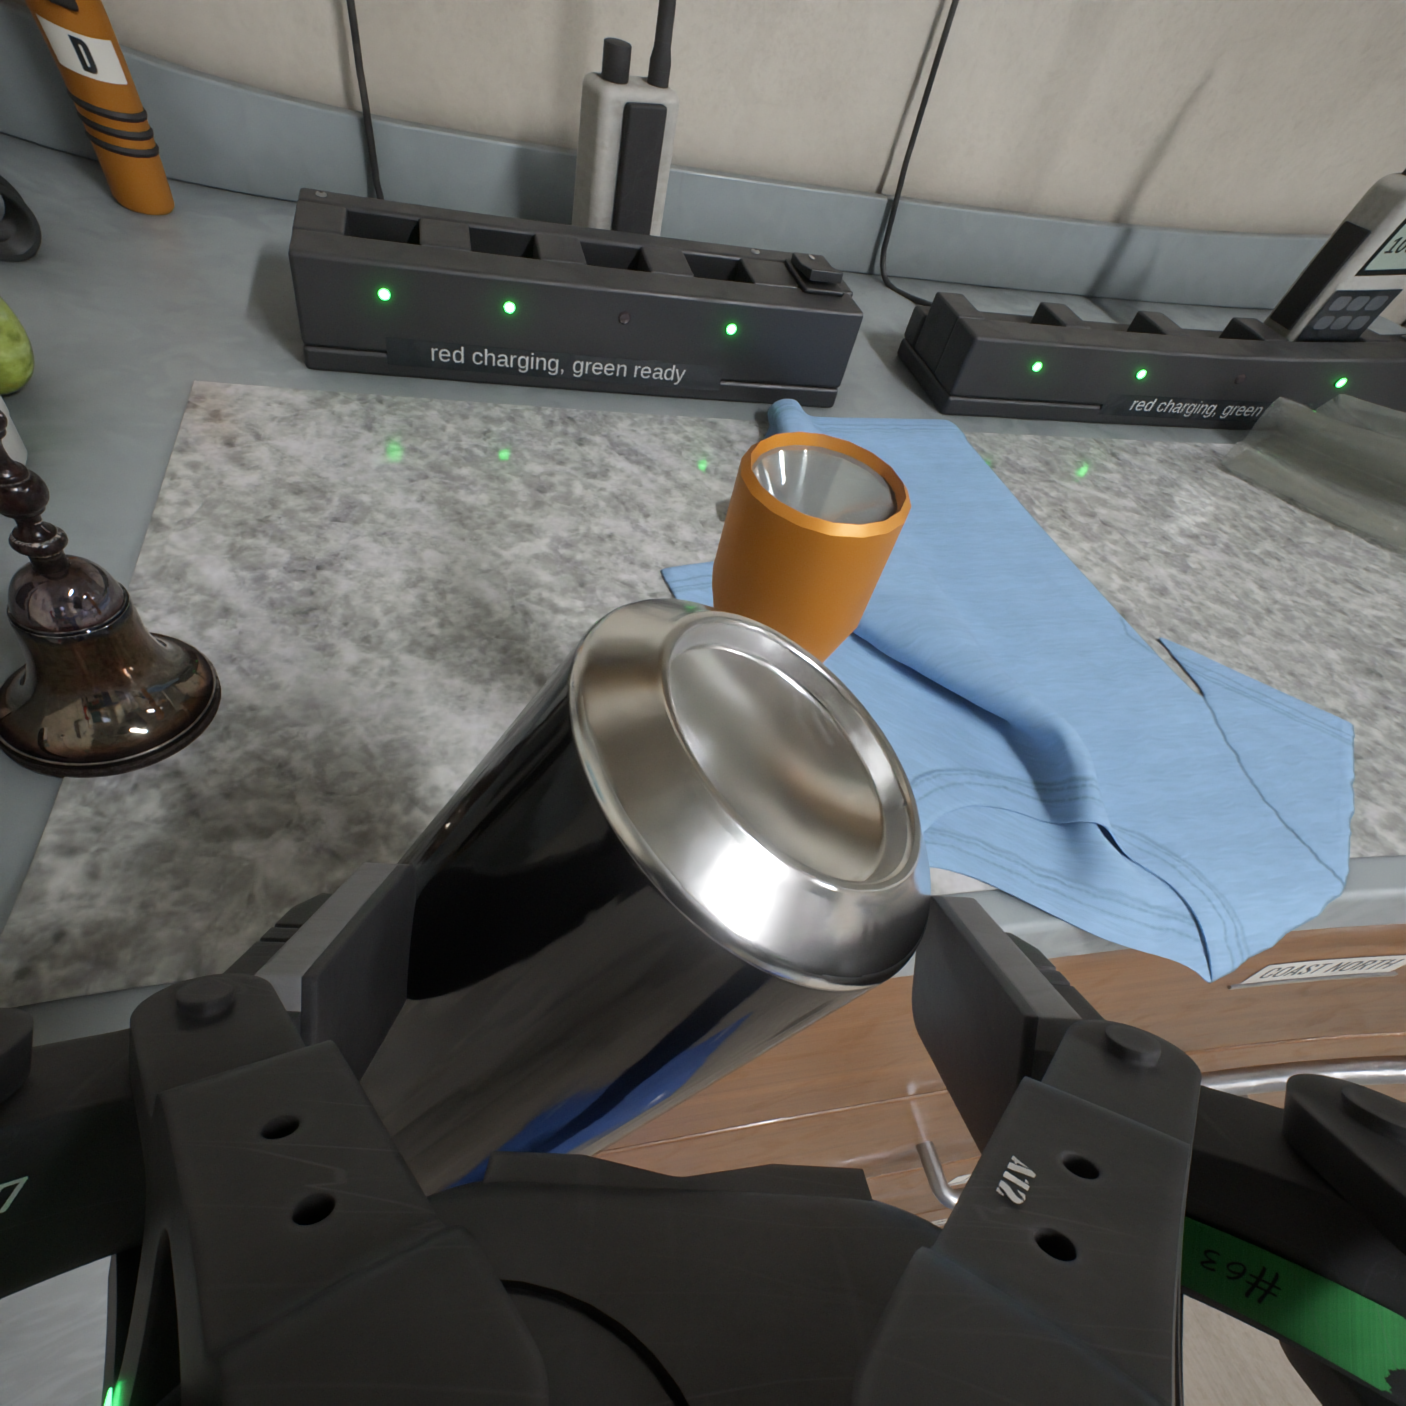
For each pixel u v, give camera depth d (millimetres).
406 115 624
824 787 134
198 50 586
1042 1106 71
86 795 285
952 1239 57
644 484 472
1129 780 379
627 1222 64
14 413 412
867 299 724
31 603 262
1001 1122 69
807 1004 108
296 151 614
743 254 562
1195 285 846
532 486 450
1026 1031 98
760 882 101
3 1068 79
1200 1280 86
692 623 124
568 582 403
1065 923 326
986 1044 107
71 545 362
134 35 580
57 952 251
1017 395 602
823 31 642
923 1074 462
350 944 105
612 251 540
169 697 301
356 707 329
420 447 455
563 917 108
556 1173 69
